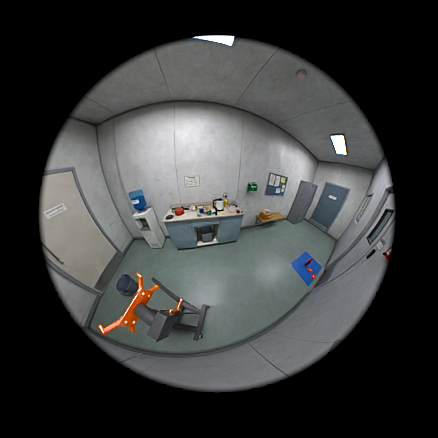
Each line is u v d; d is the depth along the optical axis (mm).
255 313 625
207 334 424
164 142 935
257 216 2223
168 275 1086
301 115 504
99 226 685
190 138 1017
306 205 2172
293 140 1280
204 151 1189
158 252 1474
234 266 1342
